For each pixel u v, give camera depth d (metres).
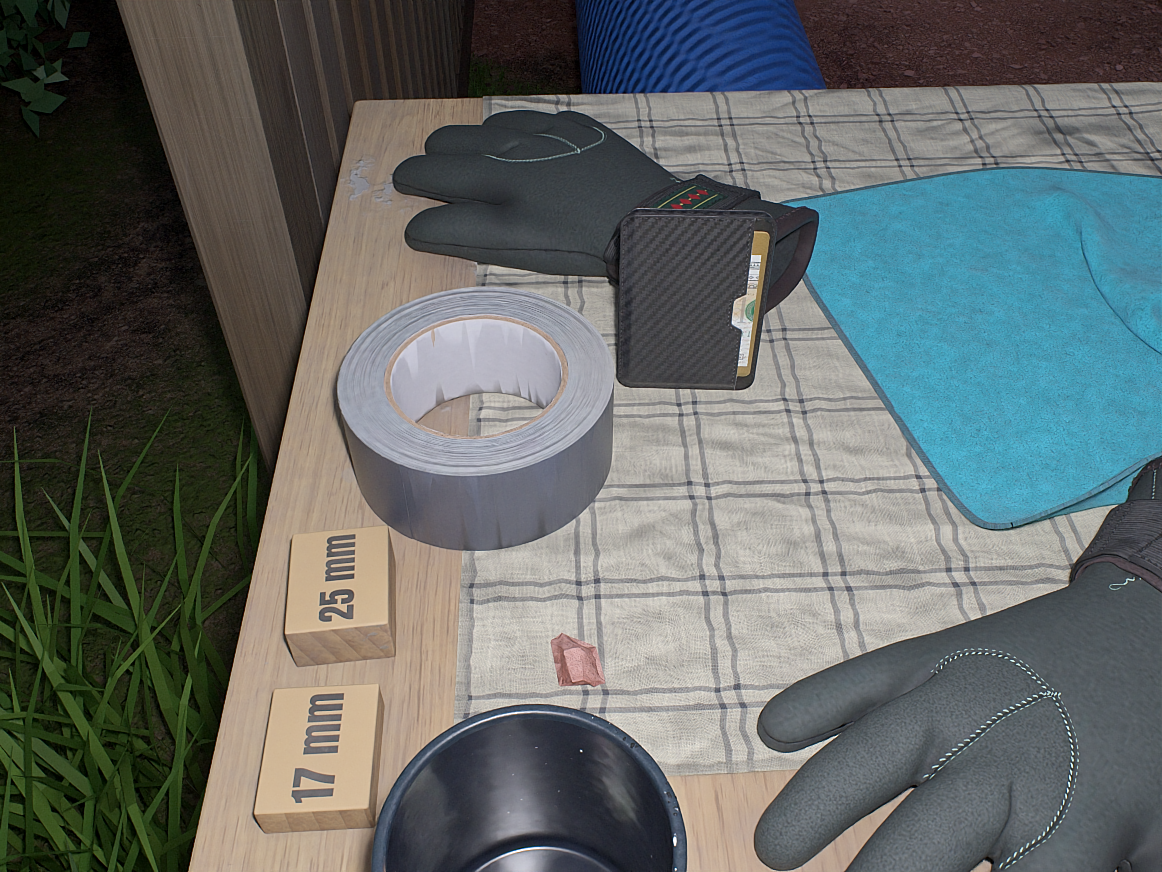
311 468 0.509
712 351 0.522
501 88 2.492
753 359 0.528
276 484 0.503
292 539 0.448
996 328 0.573
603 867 0.372
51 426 1.738
